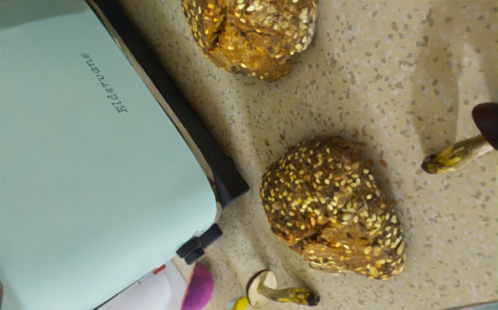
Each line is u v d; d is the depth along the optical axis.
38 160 0.291
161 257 0.341
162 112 0.358
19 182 0.280
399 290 0.313
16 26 0.330
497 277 0.258
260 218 0.389
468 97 0.229
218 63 0.308
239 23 0.268
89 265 0.285
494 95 0.220
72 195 0.292
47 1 0.356
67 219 0.284
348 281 0.345
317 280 0.370
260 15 0.261
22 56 0.321
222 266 0.467
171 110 0.363
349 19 0.257
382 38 0.248
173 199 0.332
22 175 0.283
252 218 0.397
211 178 0.357
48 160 0.294
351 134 0.288
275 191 0.307
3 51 0.316
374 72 0.260
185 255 0.360
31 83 0.314
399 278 0.309
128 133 0.333
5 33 0.323
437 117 0.244
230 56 0.287
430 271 0.288
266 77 0.301
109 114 0.333
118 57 0.362
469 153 0.217
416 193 0.272
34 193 0.281
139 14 0.392
